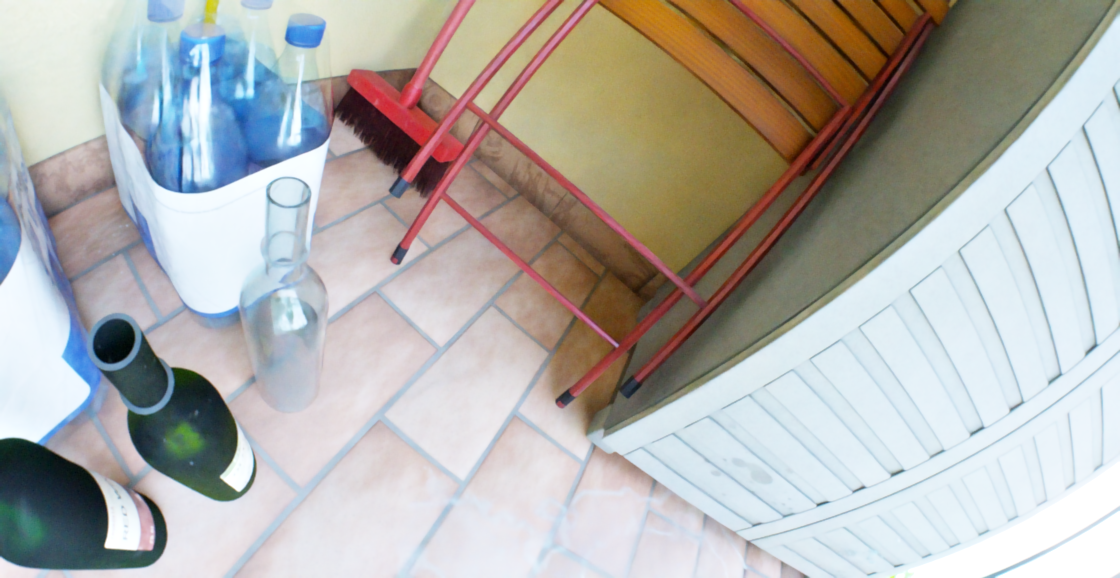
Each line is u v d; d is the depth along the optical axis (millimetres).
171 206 185
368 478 325
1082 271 147
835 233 329
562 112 697
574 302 688
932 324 239
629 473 513
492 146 778
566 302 474
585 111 681
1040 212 157
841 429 322
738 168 626
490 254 642
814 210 404
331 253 461
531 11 617
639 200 727
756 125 399
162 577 140
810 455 353
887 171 302
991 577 269
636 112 647
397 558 288
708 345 412
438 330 493
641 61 599
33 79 106
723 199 663
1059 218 150
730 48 385
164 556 153
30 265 89
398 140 586
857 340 280
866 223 289
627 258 786
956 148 214
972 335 224
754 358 324
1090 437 170
